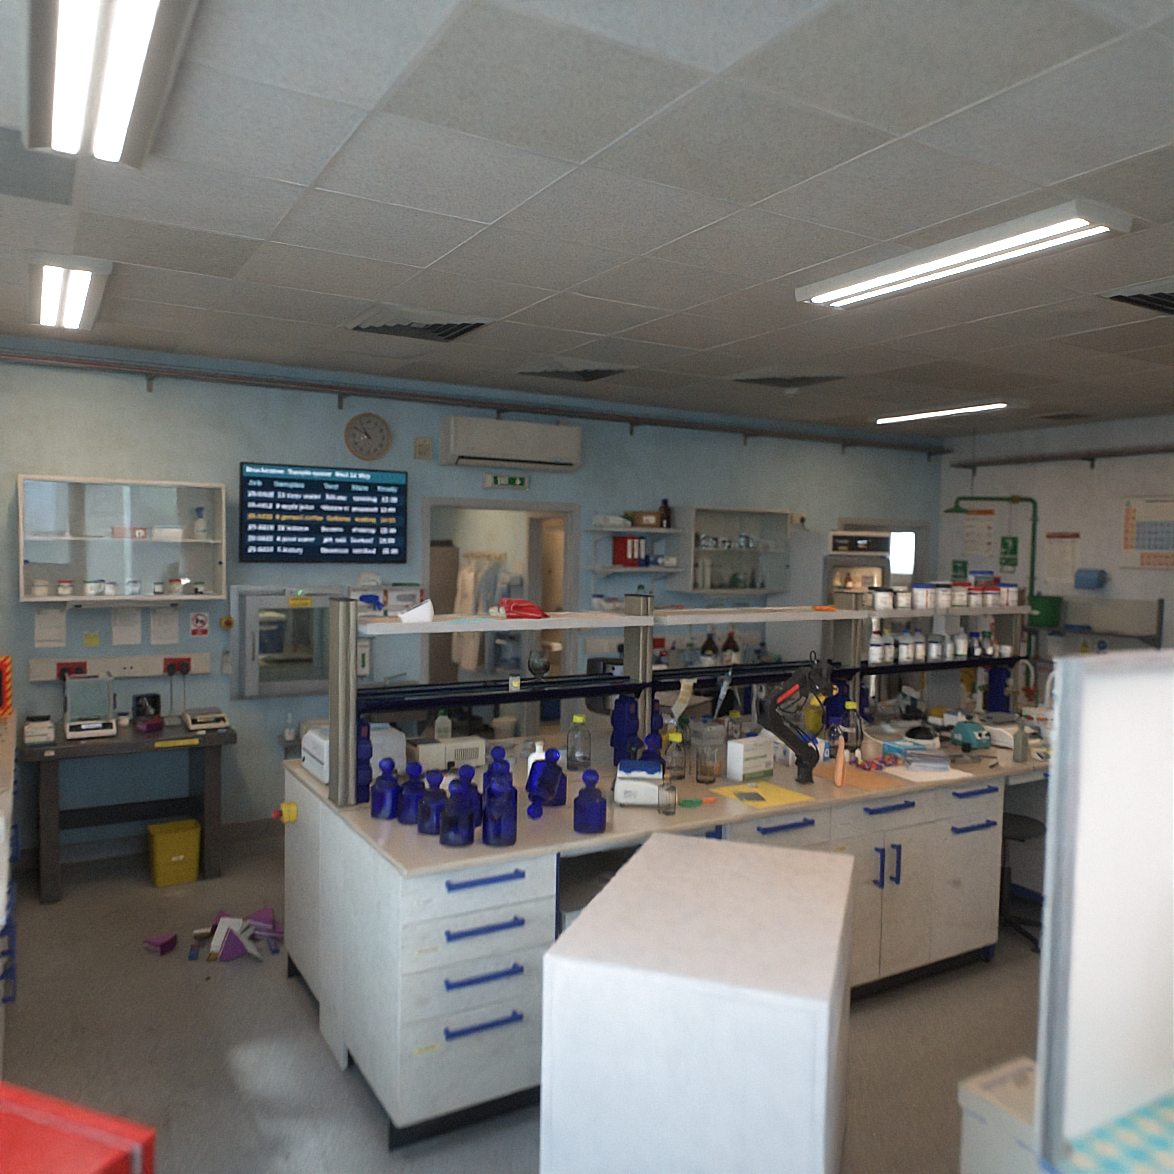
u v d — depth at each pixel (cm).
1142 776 181.7
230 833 576.1
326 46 202.9
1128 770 179.3
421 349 520.1
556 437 652.0
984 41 195.9
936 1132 300.1
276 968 406.0
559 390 648.2
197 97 227.5
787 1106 194.0
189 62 210.4
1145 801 182.6
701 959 209.2
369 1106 308.2
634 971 203.5
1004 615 528.0
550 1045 210.7
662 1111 202.8
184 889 495.1
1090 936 176.1
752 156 255.5
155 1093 313.2
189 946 426.3
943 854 397.8
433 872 275.6
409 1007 278.3
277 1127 296.3
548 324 455.4
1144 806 182.5
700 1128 200.2
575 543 688.1
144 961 410.4
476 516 907.5
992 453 840.2
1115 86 213.6
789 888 253.9
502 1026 294.5
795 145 248.0
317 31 197.0
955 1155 288.8
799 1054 192.8
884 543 747.8
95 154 253.1
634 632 399.6
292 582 587.3
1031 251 319.2
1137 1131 179.6
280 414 578.3
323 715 601.6
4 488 507.3
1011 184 271.6
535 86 218.7
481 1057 291.4
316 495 585.4
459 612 902.6
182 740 495.9
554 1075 210.6
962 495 867.5
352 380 599.8
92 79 209.6
